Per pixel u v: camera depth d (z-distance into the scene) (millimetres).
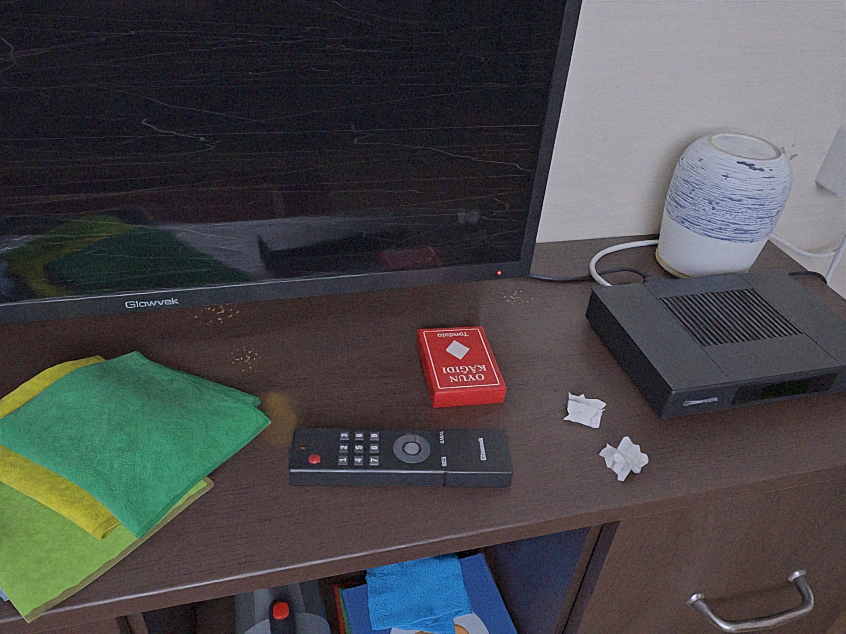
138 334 653
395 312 711
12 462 478
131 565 457
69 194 523
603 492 535
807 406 635
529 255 672
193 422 534
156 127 509
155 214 550
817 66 807
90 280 571
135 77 485
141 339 648
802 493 616
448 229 632
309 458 516
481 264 664
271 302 711
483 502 519
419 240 631
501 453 536
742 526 625
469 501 519
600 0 691
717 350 626
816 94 832
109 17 458
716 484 550
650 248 860
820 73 814
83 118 493
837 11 769
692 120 808
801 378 614
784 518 637
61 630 460
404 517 503
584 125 775
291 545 477
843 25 782
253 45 492
